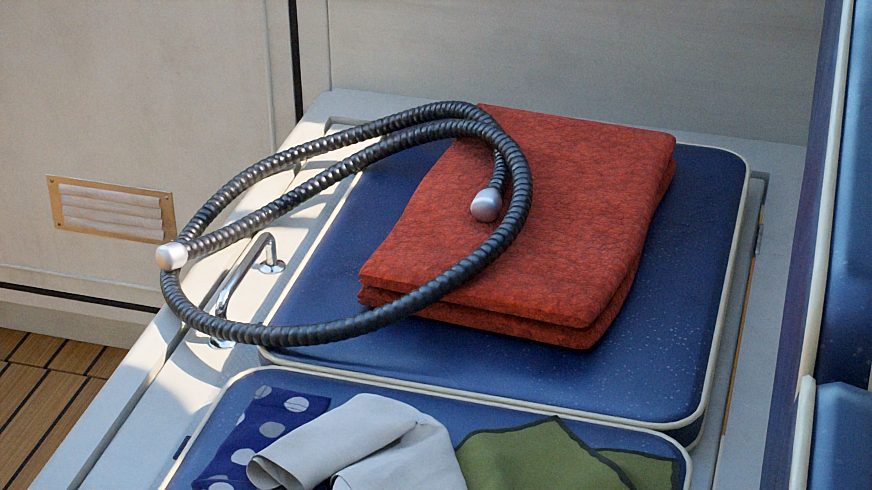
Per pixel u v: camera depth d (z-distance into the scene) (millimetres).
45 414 1783
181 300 1177
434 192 1210
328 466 956
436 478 935
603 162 1248
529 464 991
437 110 1333
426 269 1116
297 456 960
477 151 1266
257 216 1296
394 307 1078
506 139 1215
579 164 1246
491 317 1107
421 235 1156
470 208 1165
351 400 1037
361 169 1332
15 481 1683
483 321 1108
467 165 1246
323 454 961
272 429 1023
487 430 1015
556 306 1078
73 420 1773
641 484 971
